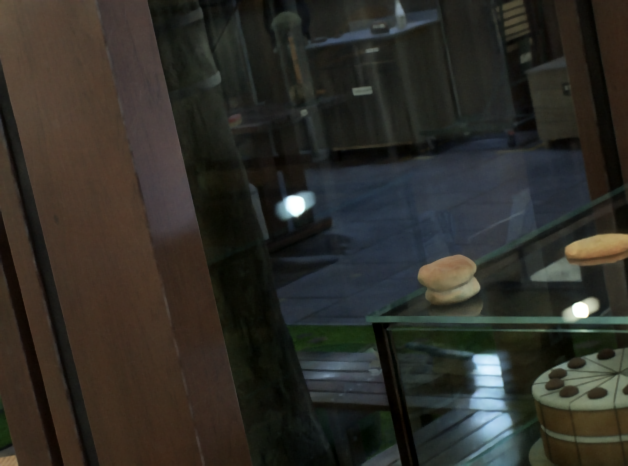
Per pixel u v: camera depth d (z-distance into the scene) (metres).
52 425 2.139
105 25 1.843
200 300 1.935
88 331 2.004
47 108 1.939
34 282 2.053
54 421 2.106
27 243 2.041
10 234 2.058
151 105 1.888
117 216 1.911
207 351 1.941
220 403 1.954
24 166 2.012
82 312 2.001
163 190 1.898
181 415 1.934
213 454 1.944
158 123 1.895
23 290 2.072
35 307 2.066
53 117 1.936
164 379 1.936
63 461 2.118
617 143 2.905
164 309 1.902
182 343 1.914
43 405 2.128
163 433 1.965
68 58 1.890
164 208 1.899
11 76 1.965
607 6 2.843
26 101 1.960
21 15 1.923
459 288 1.982
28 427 2.135
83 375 2.034
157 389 1.950
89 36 1.857
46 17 1.895
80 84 1.889
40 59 1.922
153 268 1.895
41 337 2.075
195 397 1.926
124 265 1.926
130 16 1.869
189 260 1.924
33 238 2.040
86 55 1.869
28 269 2.054
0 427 7.350
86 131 1.905
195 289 1.930
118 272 1.937
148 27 1.888
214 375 1.948
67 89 1.906
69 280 2.001
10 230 2.056
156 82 1.894
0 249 2.083
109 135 1.881
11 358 2.117
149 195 1.883
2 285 2.092
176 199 1.912
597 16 2.861
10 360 2.119
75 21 1.865
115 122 1.868
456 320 1.936
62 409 2.088
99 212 1.929
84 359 2.024
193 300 1.927
